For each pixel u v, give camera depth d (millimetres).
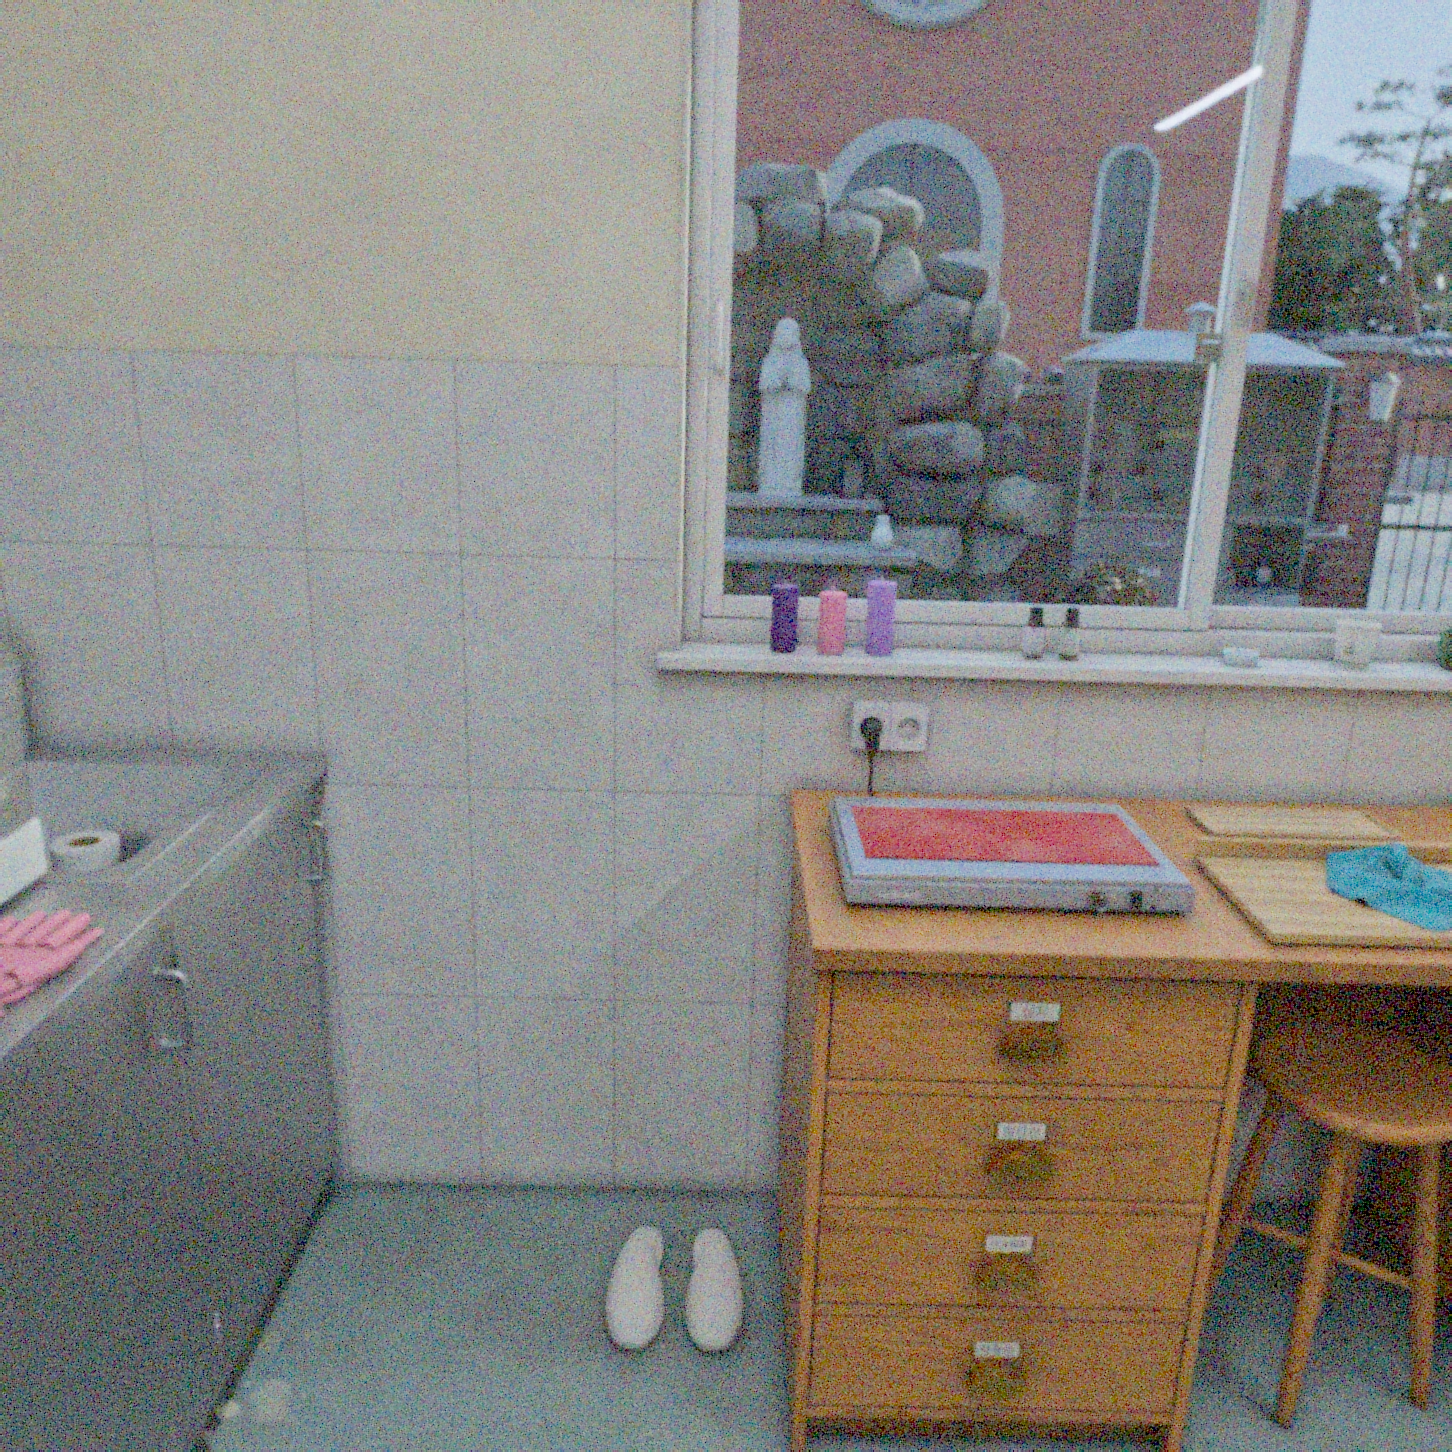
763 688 2027
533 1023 2204
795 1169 1817
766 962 2170
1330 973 1497
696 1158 2286
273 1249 1931
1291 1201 2316
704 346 1949
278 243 1833
